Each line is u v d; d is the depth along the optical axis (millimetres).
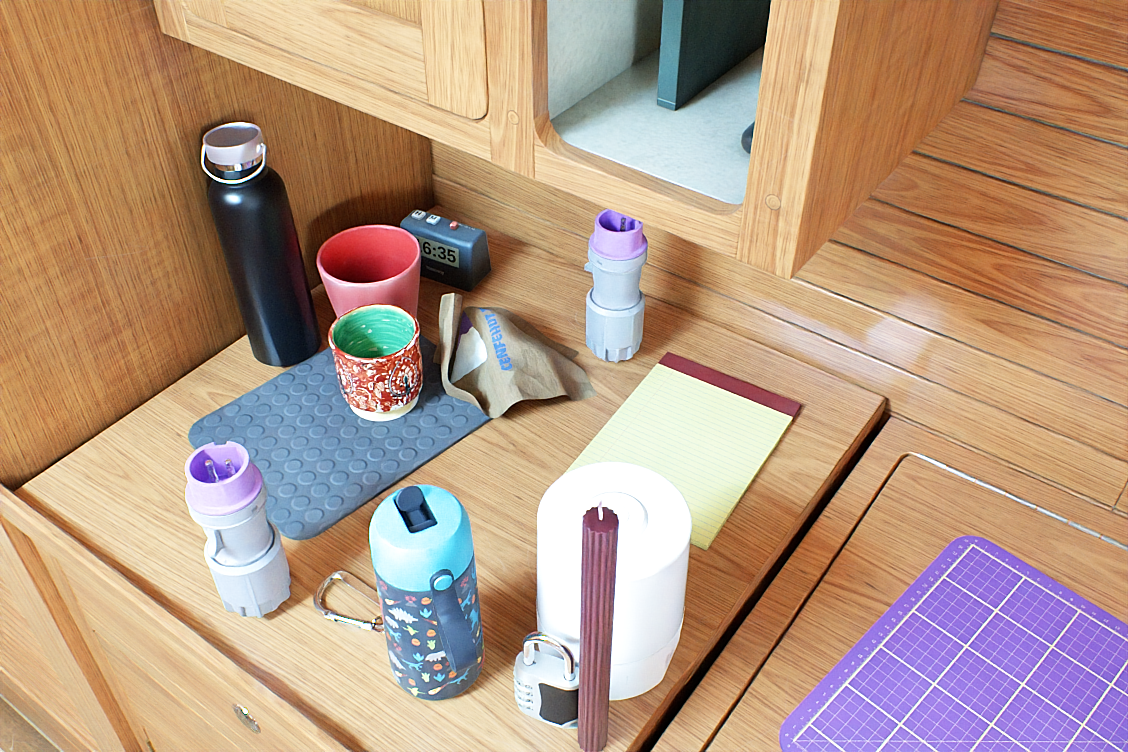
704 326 1153
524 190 1228
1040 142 839
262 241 1005
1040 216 873
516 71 690
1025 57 810
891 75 651
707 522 939
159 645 943
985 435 1028
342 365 993
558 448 1018
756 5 793
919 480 1014
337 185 1175
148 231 990
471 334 1053
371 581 902
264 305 1048
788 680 854
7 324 908
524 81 690
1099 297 881
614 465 793
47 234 905
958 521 976
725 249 667
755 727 823
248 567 822
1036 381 961
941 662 863
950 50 738
